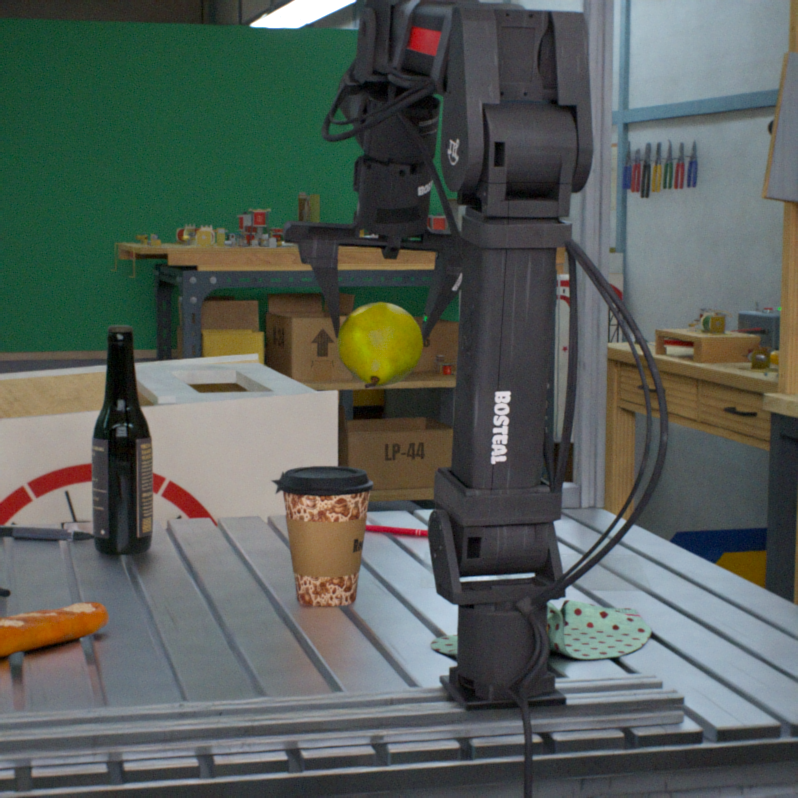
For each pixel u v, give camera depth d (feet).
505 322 3.677
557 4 20.559
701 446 17.002
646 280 18.207
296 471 5.057
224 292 16.174
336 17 31.668
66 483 6.858
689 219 17.133
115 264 14.912
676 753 3.830
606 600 5.079
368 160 4.448
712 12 16.510
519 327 3.689
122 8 44.397
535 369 3.725
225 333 13.724
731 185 16.214
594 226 6.501
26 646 4.438
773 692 4.123
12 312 15.688
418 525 6.259
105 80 15.665
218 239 13.926
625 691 3.889
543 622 3.796
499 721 3.781
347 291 16.482
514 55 3.654
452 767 3.715
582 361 6.557
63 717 3.684
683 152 17.137
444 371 14.550
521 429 3.752
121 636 4.633
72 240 15.754
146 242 14.567
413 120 4.358
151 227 15.927
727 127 16.264
